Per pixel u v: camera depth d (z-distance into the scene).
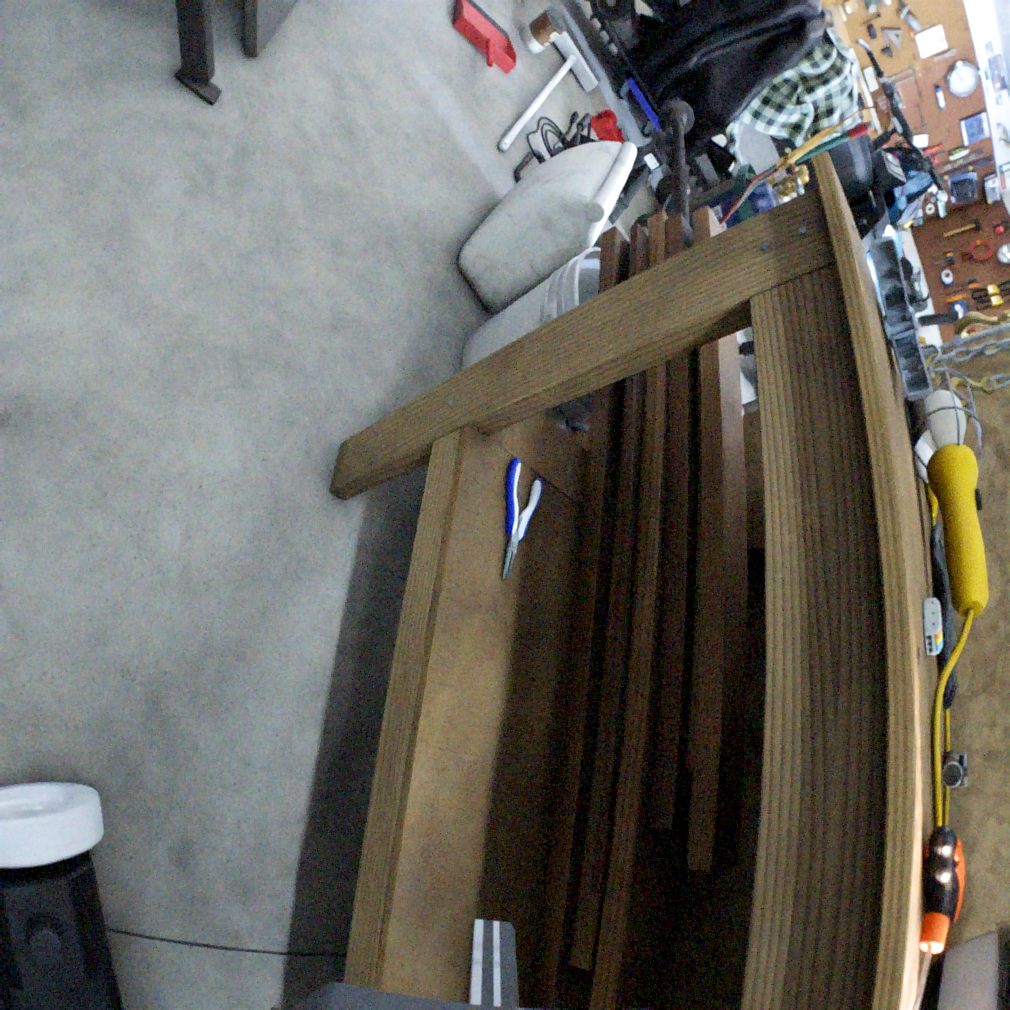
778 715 0.354
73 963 0.430
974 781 0.591
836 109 2.018
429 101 1.394
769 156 2.318
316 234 1.080
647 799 0.695
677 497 0.827
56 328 0.693
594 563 0.854
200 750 0.778
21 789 0.549
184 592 0.804
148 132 0.825
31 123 0.659
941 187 1.948
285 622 0.924
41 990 0.405
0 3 0.592
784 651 0.366
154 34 0.834
